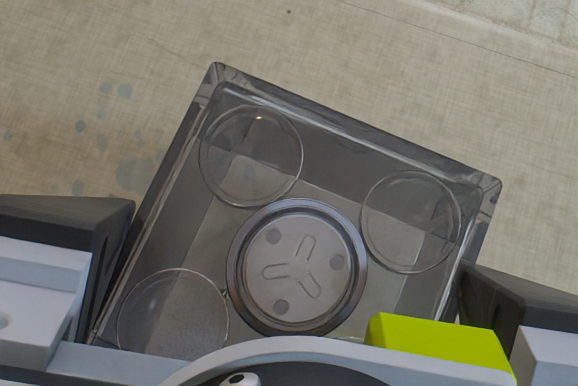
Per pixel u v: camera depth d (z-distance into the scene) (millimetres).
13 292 148
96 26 330
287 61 341
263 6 346
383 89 345
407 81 348
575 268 339
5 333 136
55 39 325
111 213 184
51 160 312
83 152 315
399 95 346
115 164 316
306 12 349
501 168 345
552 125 355
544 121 355
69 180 311
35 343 135
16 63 320
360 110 341
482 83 355
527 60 362
